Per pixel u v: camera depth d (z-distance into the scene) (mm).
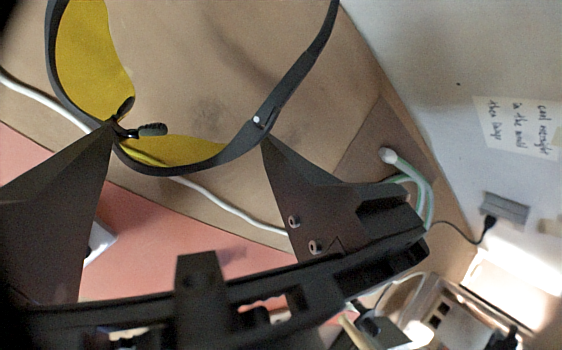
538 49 164
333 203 79
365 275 79
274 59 241
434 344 2416
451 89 293
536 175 315
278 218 305
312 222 91
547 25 141
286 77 85
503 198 464
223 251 270
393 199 76
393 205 80
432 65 277
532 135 255
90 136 73
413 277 658
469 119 322
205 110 217
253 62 229
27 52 119
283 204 110
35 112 134
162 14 171
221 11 197
